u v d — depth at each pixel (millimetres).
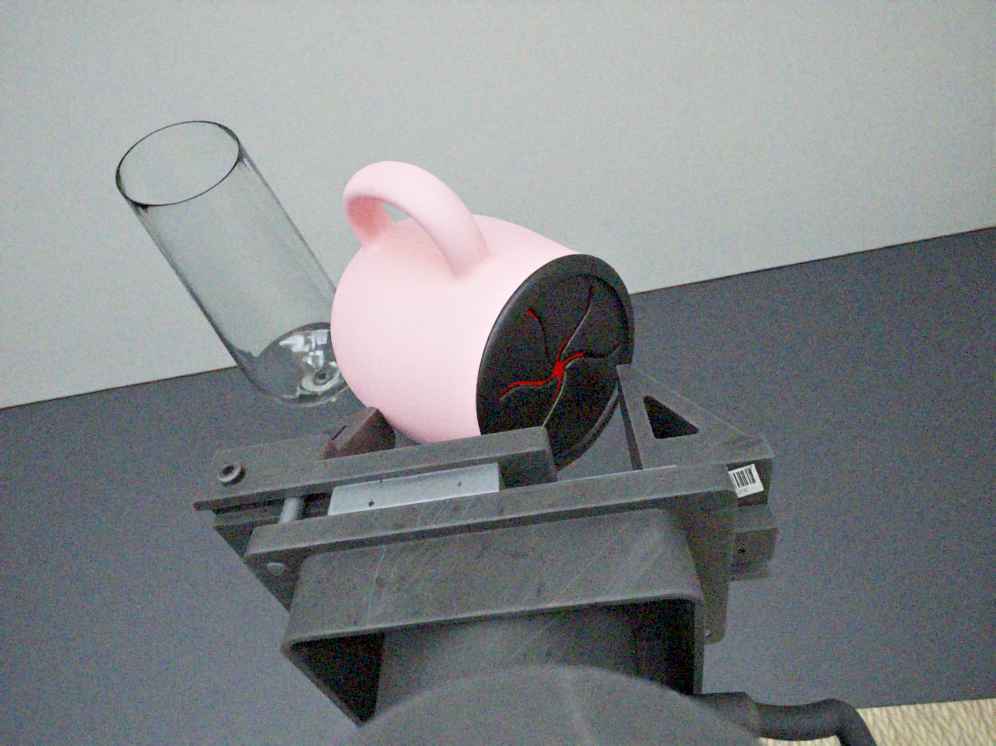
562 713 52
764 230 446
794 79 339
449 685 53
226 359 474
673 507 120
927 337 443
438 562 122
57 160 310
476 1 276
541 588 113
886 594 359
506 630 112
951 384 423
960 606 352
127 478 441
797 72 336
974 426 406
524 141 344
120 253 367
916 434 407
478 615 112
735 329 461
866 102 361
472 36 289
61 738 358
